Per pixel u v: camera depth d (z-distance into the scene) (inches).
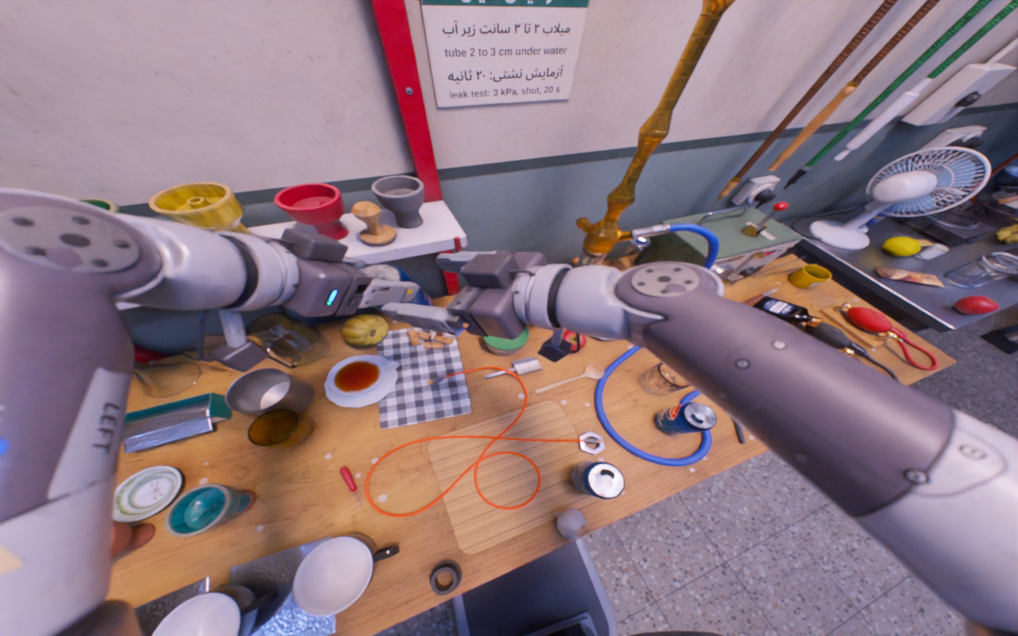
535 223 28.30
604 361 29.17
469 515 20.91
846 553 44.84
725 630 39.13
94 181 14.73
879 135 34.21
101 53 11.38
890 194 35.00
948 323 34.67
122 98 12.58
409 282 13.50
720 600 40.89
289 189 16.22
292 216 15.80
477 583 18.90
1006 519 3.53
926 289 38.05
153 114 13.31
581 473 19.87
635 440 24.77
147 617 17.26
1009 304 37.17
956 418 4.37
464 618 32.15
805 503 48.60
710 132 25.25
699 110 22.85
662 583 41.64
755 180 33.23
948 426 4.25
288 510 20.67
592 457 23.79
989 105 36.27
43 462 4.22
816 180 38.85
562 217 28.81
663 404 26.81
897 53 24.24
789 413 5.13
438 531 20.40
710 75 20.53
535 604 33.08
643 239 32.04
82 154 13.72
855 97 27.25
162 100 13.02
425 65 14.93
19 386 4.28
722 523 46.32
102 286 5.34
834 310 34.20
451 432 24.23
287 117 14.98
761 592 41.62
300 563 19.02
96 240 5.42
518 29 14.79
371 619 17.69
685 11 16.56
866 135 28.83
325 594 17.63
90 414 4.78
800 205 44.08
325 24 12.60
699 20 11.69
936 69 24.24
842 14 19.72
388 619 17.73
